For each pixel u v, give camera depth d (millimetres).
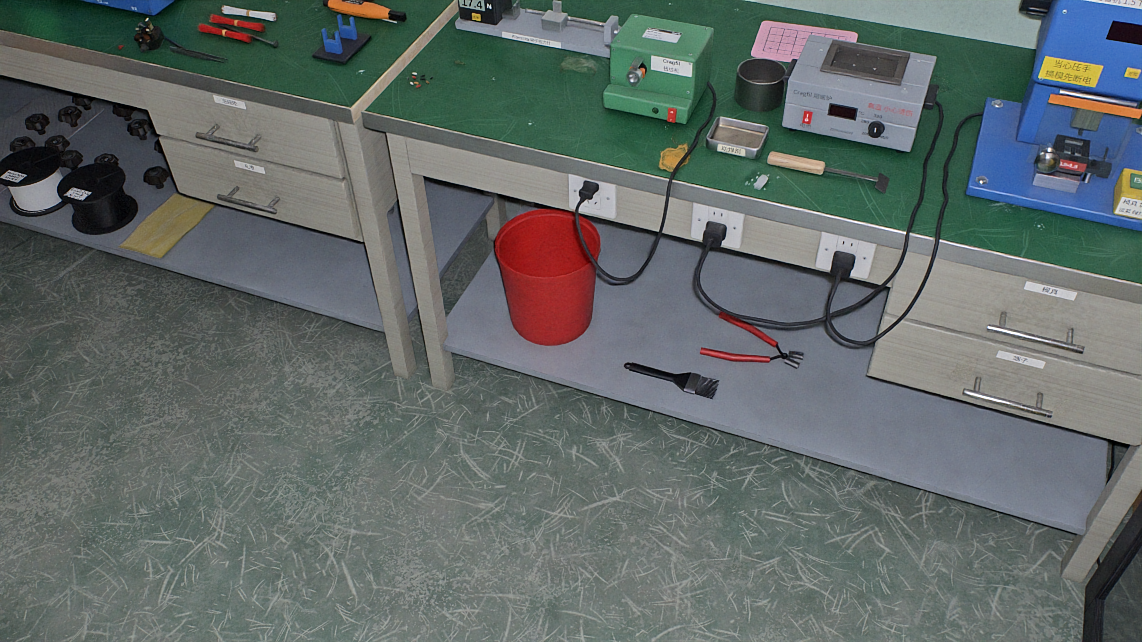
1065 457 1972
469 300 2317
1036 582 1953
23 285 2612
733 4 2006
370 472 2173
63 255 2690
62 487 2166
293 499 2130
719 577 1977
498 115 1759
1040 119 1596
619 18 1979
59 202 2598
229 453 2218
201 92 1924
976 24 1891
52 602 1976
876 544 2020
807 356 2172
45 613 1960
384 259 2088
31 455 2228
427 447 2216
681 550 2021
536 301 2103
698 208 1668
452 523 2079
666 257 2402
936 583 1957
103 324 2506
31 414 2310
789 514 2073
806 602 1936
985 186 1562
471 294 2331
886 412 2060
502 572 1997
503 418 2267
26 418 2302
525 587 1973
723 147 1657
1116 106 1420
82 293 2586
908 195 1580
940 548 2010
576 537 2048
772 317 2255
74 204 2479
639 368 2149
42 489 2164
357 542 2053
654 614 1926
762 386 2117
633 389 2120
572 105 1775
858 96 1605
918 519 2057
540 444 2214
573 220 2187
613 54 1707
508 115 1759
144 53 1932
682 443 2206
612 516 2081
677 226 1723
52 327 2503
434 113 1768
